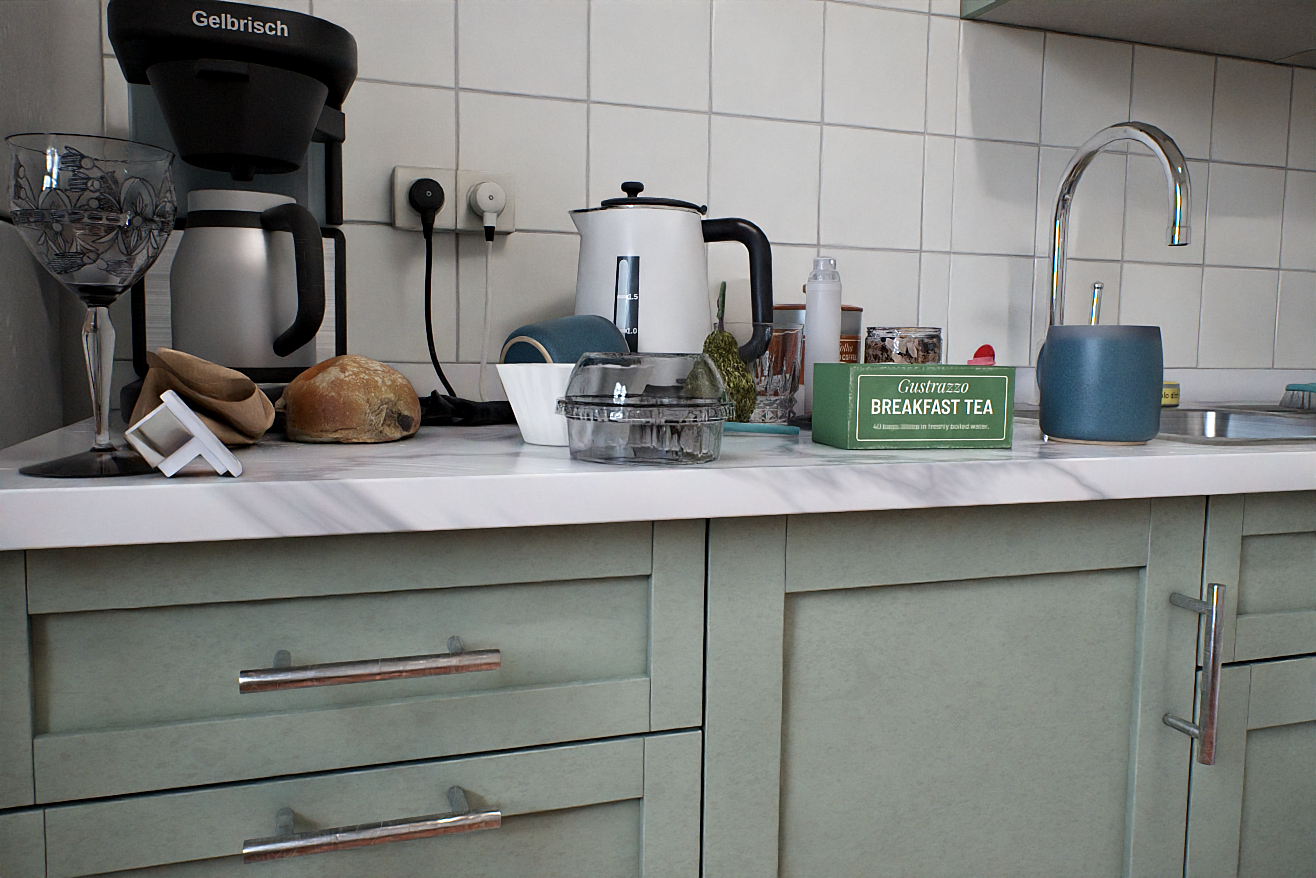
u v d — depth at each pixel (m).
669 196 1.221
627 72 1.190
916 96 1.320
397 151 1.113
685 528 0.643
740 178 1.249
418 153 1.121
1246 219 1.523
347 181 1.099
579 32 1.168
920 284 1.348
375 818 0.594
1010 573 0.730
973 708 0.739
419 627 0.601
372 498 0.547
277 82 0.812
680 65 1.211
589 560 0.624
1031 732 0.759
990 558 0.723
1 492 0.489
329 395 0.717
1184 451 0.762
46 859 0.539
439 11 1.115
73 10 1.006
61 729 0.542
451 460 0.637
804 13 1.258
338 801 0.586
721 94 1.231
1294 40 1.410
